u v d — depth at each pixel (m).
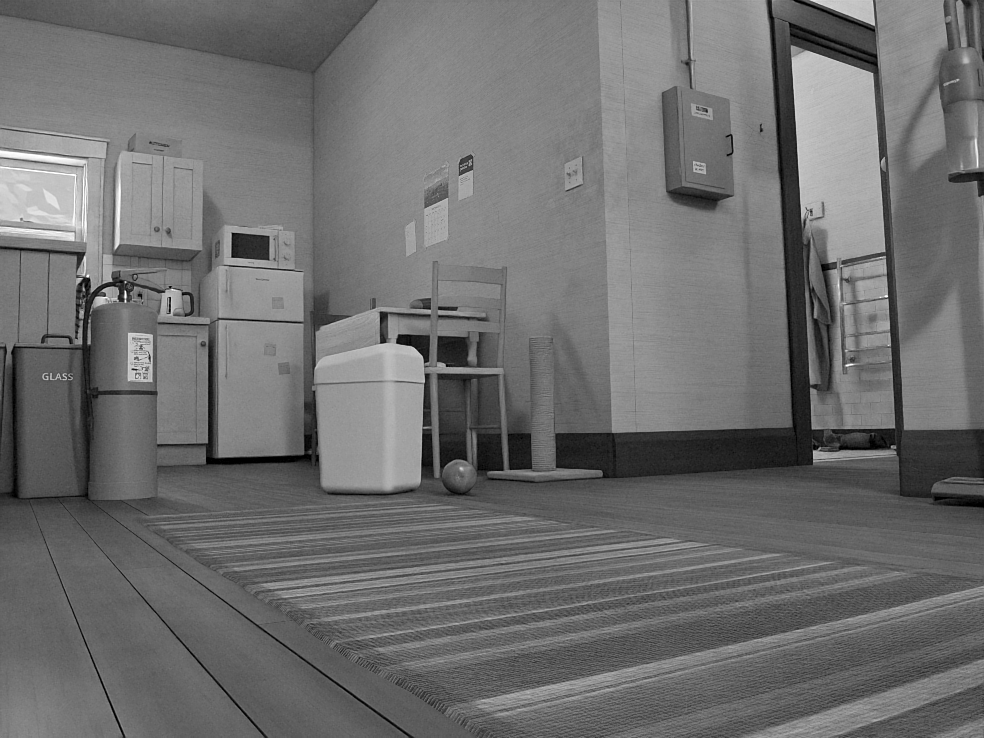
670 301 3.362
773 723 0.541
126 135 5.564
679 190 3.376
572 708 0.584
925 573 1.045
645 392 3.260
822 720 0.544
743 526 1.610
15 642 0.802
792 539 1.416
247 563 1.256
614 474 3.143
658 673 0.661
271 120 6.091
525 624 0.839
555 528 1.616
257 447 5.227
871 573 1.058
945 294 2.042
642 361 3.263
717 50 3.616
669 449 3.276
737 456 3.466
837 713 0.556
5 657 0.747
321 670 0.705
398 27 4.946
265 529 1.683
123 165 5.193
